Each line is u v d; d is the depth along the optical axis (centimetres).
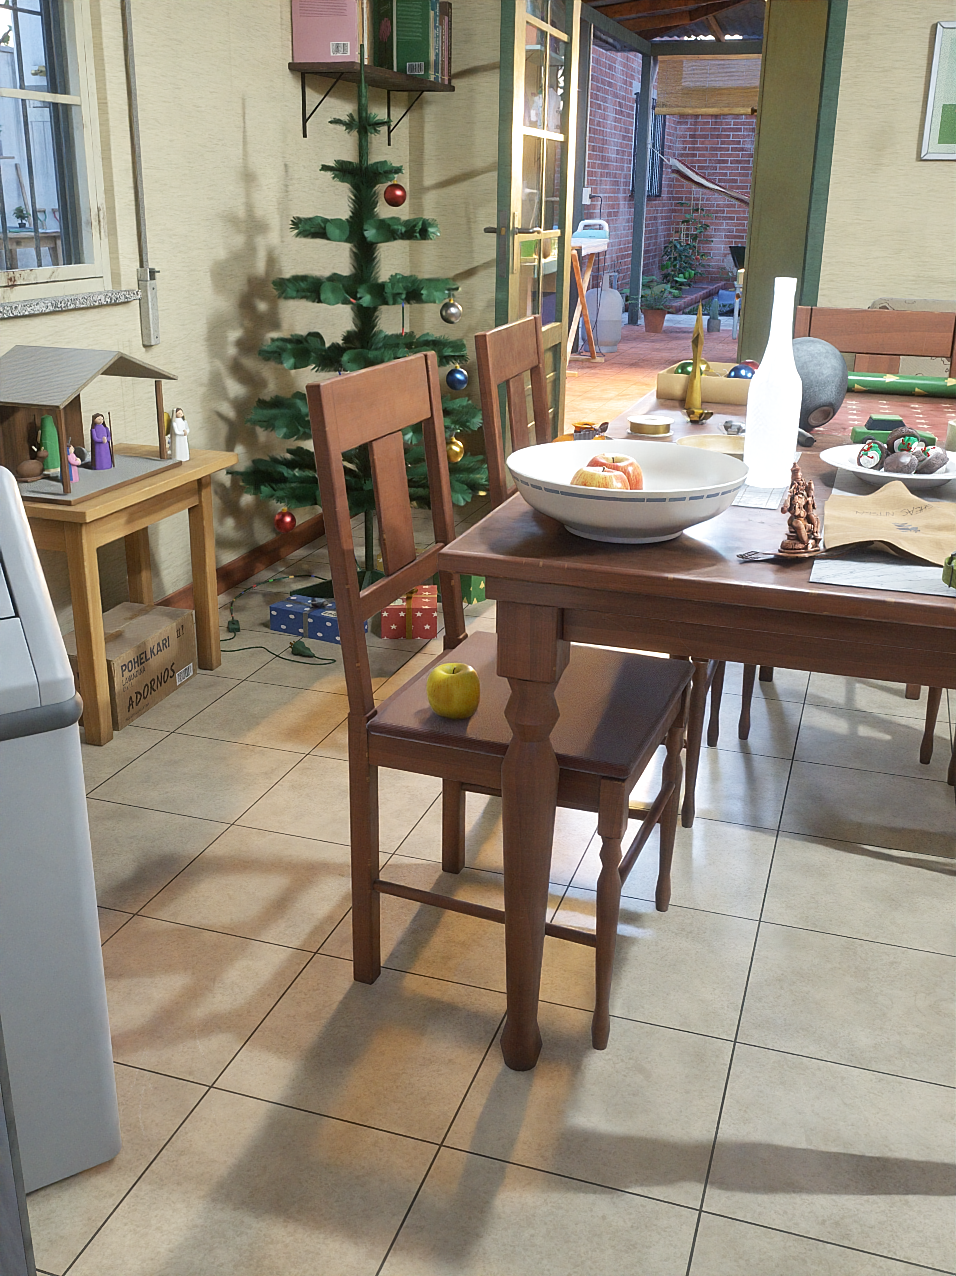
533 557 138.0
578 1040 176.9
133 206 304.3
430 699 171.5
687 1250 141.9
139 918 204.5
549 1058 173.1
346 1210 146.7
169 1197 148.1
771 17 498.0
